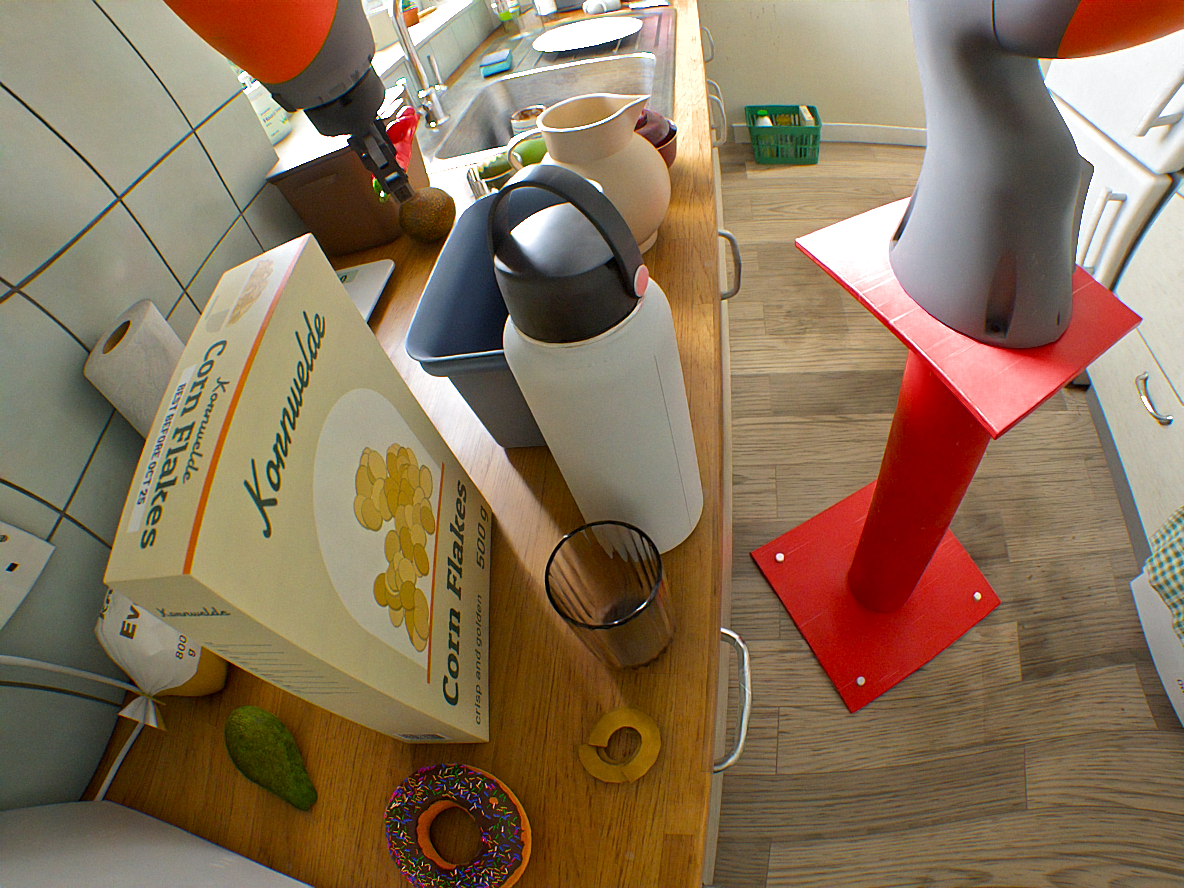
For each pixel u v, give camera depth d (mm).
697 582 431
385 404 343
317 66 355
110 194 448
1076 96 1037
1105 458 1282
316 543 251
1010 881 834
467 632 401
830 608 1275
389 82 983
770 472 1512
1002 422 481
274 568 218
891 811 998
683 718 379
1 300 368
